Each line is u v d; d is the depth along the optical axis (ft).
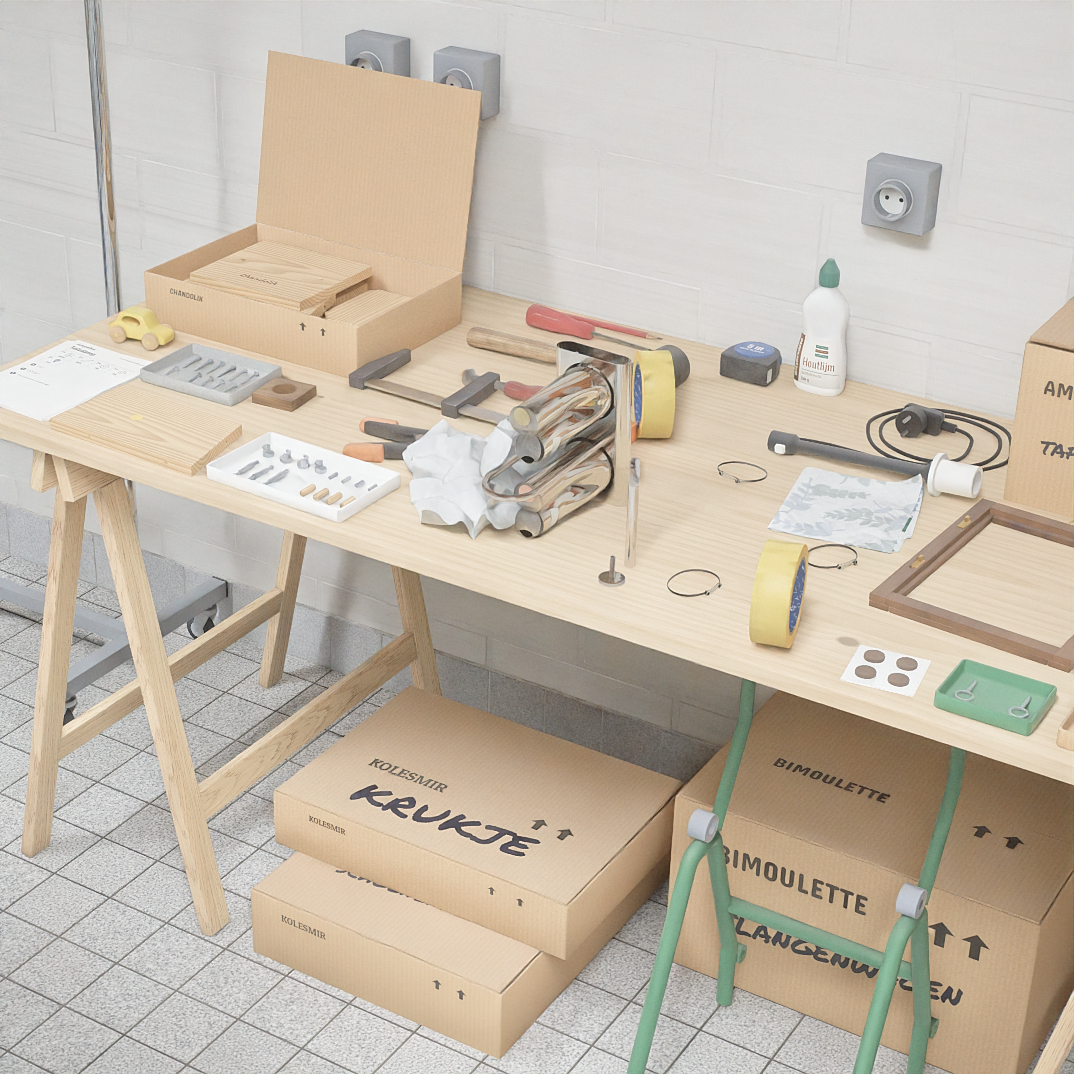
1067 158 8.260
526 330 9.536
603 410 7.720
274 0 9.997
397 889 9.213
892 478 8.260
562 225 9.634
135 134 10.797
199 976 9.227
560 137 9.461
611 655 10.483
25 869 9.879
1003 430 8.670
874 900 8.659
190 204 10.786
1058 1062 7.234
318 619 11.447
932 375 8.947
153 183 10.864
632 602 7.322
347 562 11.198
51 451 8.398
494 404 8.795
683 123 9.100
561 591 7.378
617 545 7.698
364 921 9.033
